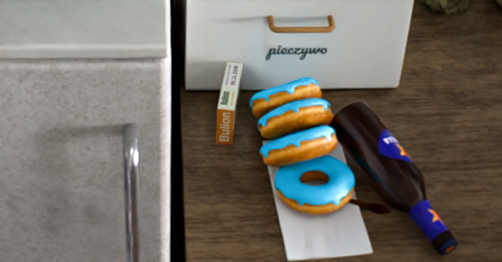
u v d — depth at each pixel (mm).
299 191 1291
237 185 1353
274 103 1377
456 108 1484
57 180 1122
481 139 1435
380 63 1472
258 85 1483
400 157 1313
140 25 1045
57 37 1025
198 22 1410
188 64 1453
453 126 1454
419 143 1425
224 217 1309
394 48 1458
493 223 1313
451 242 1253
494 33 1625
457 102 1494
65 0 1072
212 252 1263
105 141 1092
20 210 1148
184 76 1518
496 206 1336
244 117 1455
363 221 1311
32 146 1091
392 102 1490
